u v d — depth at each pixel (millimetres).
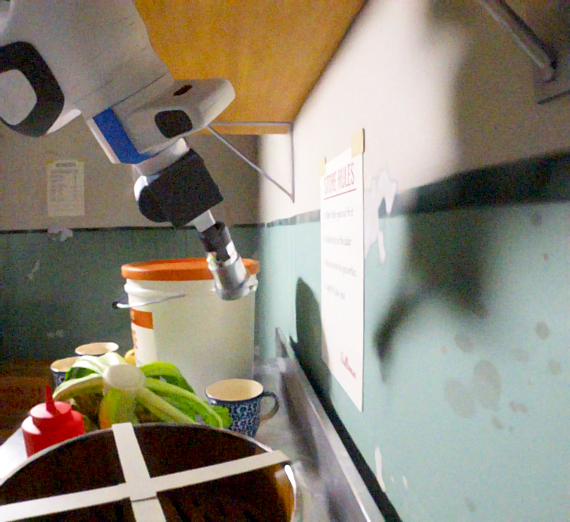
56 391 462
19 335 2101
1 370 1862
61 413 333
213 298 725
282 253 1159
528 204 187
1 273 2069
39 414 328
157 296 707
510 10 150
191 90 333
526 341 190
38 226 2084
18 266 2081
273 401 787
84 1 278
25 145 2047
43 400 1801
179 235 2189
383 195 385
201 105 313
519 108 189
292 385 768
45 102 321
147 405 454
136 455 216
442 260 277
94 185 2113
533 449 180
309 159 739
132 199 2145
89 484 239
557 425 165
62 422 332
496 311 216
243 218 2228
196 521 229
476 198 233
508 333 205
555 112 164
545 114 171
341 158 520
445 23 251
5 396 1792
